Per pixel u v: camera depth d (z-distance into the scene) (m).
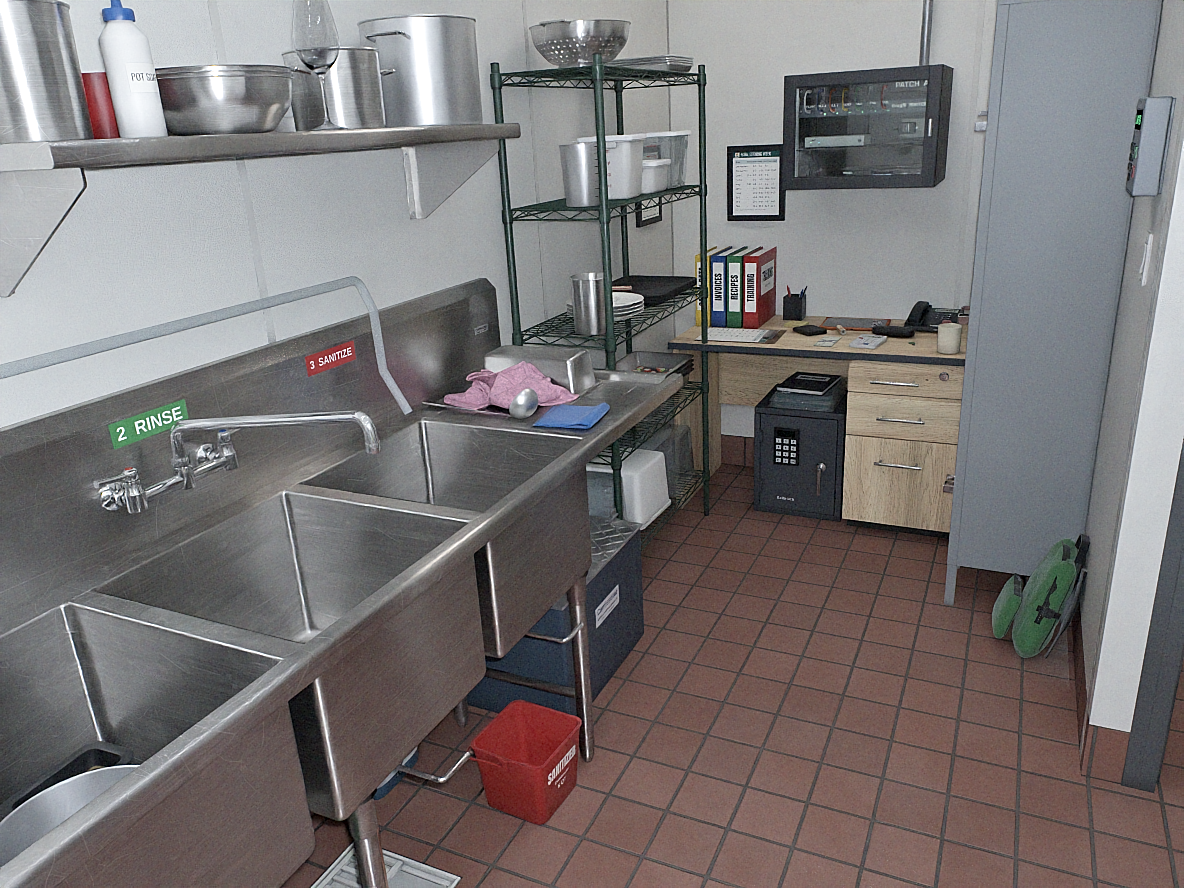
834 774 2.221
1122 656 2.038
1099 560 2.269
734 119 3.718
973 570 3.161
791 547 3.402
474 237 2.569
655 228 3.813
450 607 1.586
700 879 1.935
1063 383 2.582
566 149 2.566
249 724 1.101
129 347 1.602
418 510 1.692
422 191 2.277
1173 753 2.230
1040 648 2.598
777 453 3.594
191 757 1.024
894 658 2.678
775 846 2.012
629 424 2.117
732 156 3.750
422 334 2.297
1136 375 1.964
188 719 1.371
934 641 2.753
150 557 1.557
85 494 1.493
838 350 3.258
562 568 1.986
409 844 2.074
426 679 1.540
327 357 1.986
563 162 2.602
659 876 1.949
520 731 2.287
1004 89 2.406
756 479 3.685
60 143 1.153
